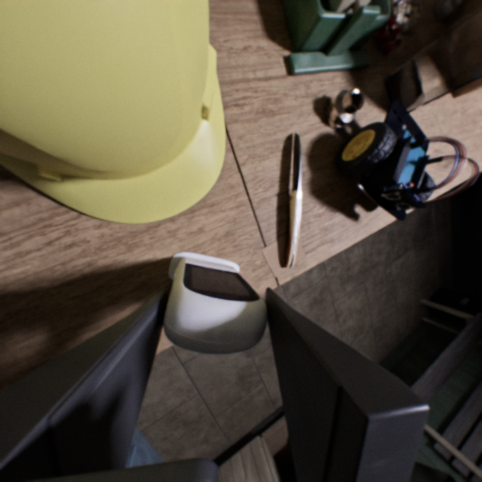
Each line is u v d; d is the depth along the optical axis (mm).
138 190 146
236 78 180
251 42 181
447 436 1209
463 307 1835
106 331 62
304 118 215
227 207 193
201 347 79
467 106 355
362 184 201
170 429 1078
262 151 200
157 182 150
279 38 192
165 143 102
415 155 213
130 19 51
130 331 64
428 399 1381
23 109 54
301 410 64
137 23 53
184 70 85
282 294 1272
